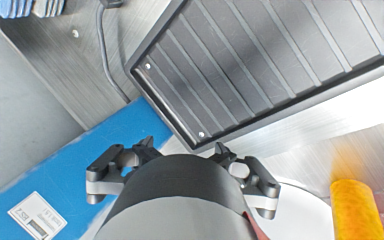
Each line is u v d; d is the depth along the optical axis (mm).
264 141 316
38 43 413
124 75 390
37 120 387
